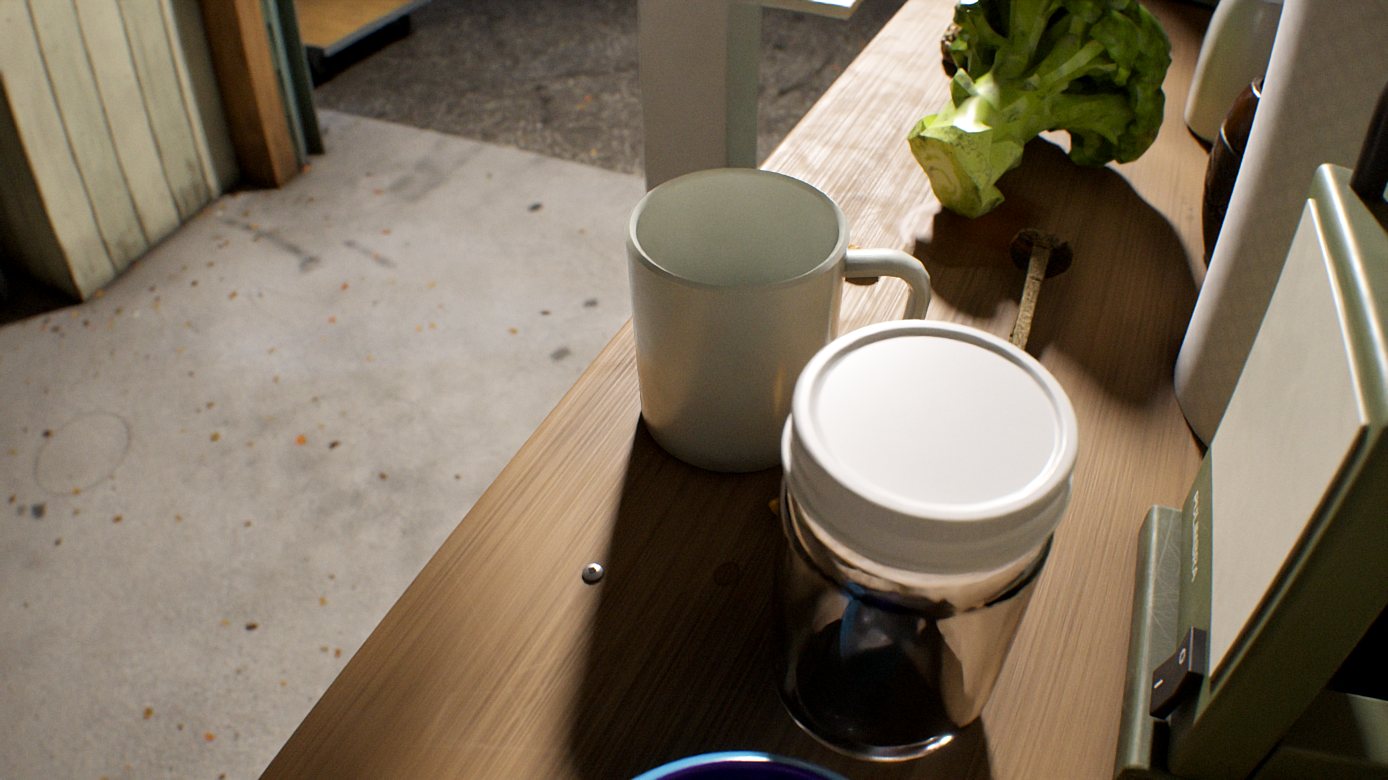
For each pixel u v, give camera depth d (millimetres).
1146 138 534
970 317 477
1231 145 454
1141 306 486
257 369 1798
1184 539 339
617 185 2252
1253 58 565
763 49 2825
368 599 1423
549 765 309
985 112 506
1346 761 247
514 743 314
